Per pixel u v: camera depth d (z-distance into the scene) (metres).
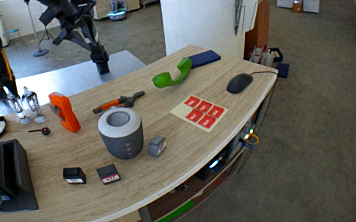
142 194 0.238
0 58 0.463
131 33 4.371
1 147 0.314
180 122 0.435
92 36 0.495
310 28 2.174
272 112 1.112
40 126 0.487
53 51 4.021
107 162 0.342
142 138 0.345
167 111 0.494
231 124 0.362
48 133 0.434
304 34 2.096
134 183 0.271
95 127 0.476
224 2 1.337
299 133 0.703
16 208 0.171
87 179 0.291
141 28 4.610
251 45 2.009
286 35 2.344
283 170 0.509
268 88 0.442
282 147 0.704
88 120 0.511
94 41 0.487
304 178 0.316
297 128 0.763
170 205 0.397
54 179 0.286
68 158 0.359
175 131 0.407
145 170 0.303
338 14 2.039
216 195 0.622
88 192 0.253
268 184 0.485
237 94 0.466
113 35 4.461
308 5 2.843
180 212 0.512
